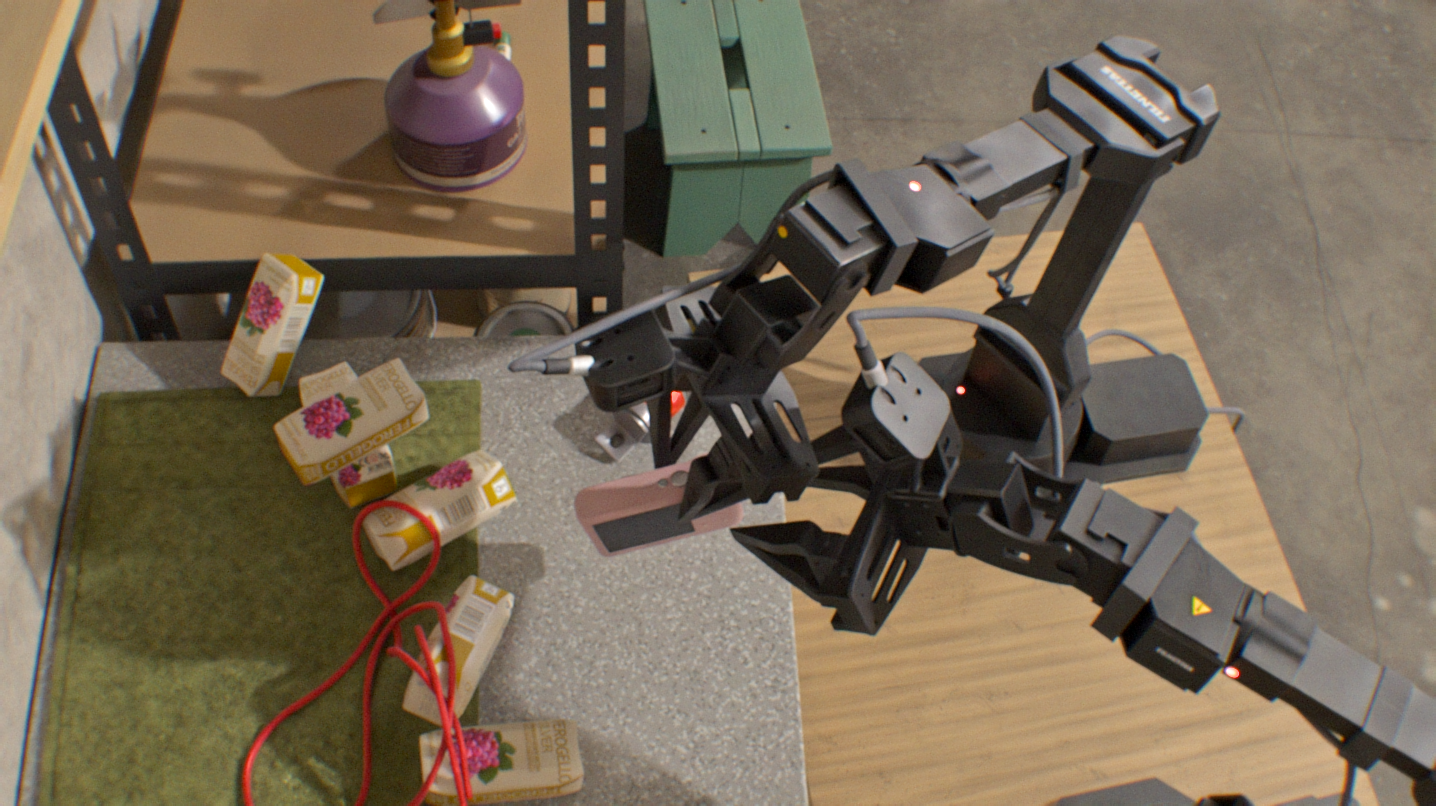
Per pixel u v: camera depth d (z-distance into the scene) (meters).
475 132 1.100
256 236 1.115
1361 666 0.763
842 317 1.416
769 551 0.884
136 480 1.068
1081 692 1.216
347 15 1.255
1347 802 0.759
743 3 2.249
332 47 1.232
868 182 0.818
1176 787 1.172
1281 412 2.213
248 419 1.102
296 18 1.251
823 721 1.193
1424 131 2.586
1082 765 1.180
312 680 0.991
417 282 1.135
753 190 2.201
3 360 0.946
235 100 1.194
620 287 1.151
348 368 1.088
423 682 0.922
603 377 0.792
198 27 1.242
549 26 1.256
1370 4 2.781
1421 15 2.779
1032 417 1.237
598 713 0.995
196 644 1.000
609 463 1.103
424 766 0.923
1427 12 2.786
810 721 1.192
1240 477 1.340
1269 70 2.641
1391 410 2.228
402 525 1.007
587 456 1.105
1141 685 1.222
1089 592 0.787
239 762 0.955
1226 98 2.589
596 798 0.962
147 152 1.159
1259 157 2.512
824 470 0.918
